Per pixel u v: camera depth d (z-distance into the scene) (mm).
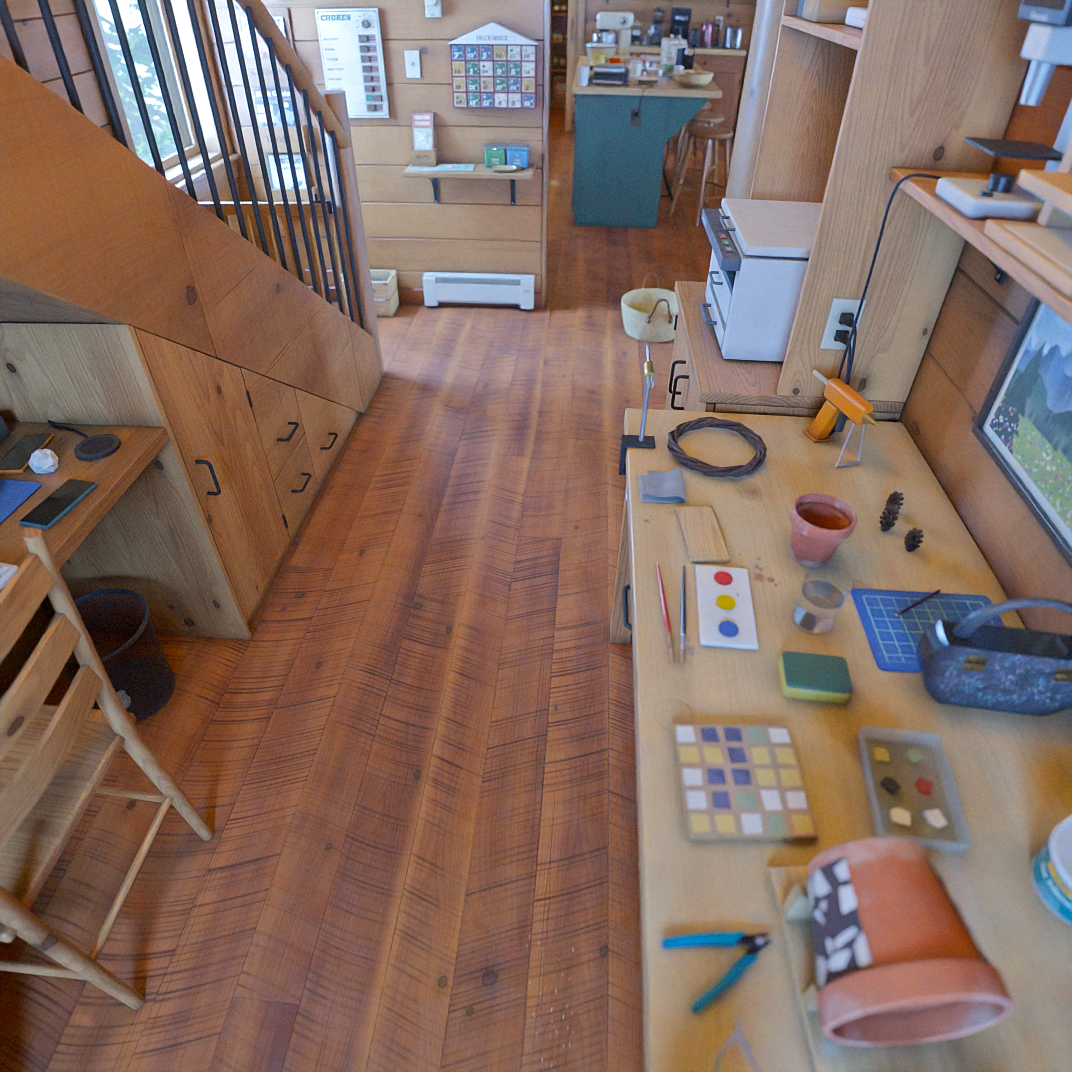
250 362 1970
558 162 6713
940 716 973
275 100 3338
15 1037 1273
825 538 1138
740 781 883
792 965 719
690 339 1813
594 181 4930
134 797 1498
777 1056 665
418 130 3374
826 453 1482
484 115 3343
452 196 3605
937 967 564
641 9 7008
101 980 1215
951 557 1231
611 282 4264
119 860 1551
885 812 863
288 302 2199
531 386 3250
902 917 609
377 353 3234
